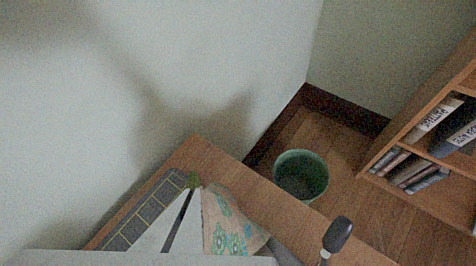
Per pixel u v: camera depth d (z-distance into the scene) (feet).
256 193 1.700
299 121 4.920
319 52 3.940
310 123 4.868
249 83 2.662
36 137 1.095
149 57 1.387
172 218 0.536
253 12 2.029
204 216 0.651
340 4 3.165
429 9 2.627
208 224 0.675
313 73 4.365
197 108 2.065
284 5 2.419
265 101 3.381
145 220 1.663
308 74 4.462
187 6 1.428
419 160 3.062
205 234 0.650
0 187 1.077
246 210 1.643
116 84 1.297
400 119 3.195
